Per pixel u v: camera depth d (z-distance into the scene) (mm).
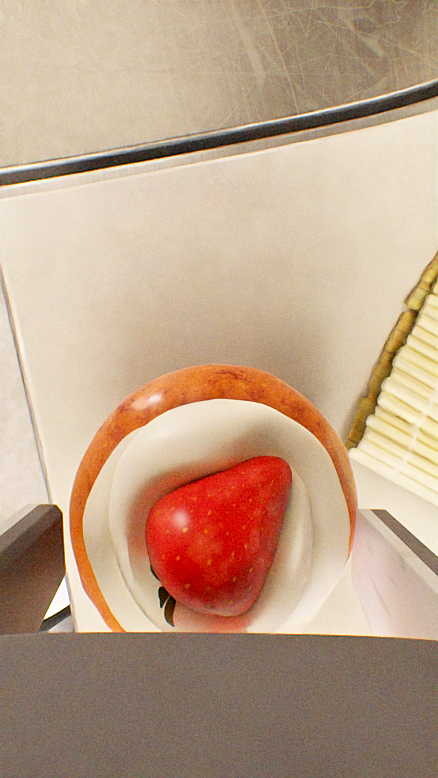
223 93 174
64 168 170
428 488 147
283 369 156
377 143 165
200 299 155
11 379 1026
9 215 151
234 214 158
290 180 161
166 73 172
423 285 160
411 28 181
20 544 83
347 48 179
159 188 156
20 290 150
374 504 155
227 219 158
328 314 158
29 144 166
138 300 153
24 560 82
